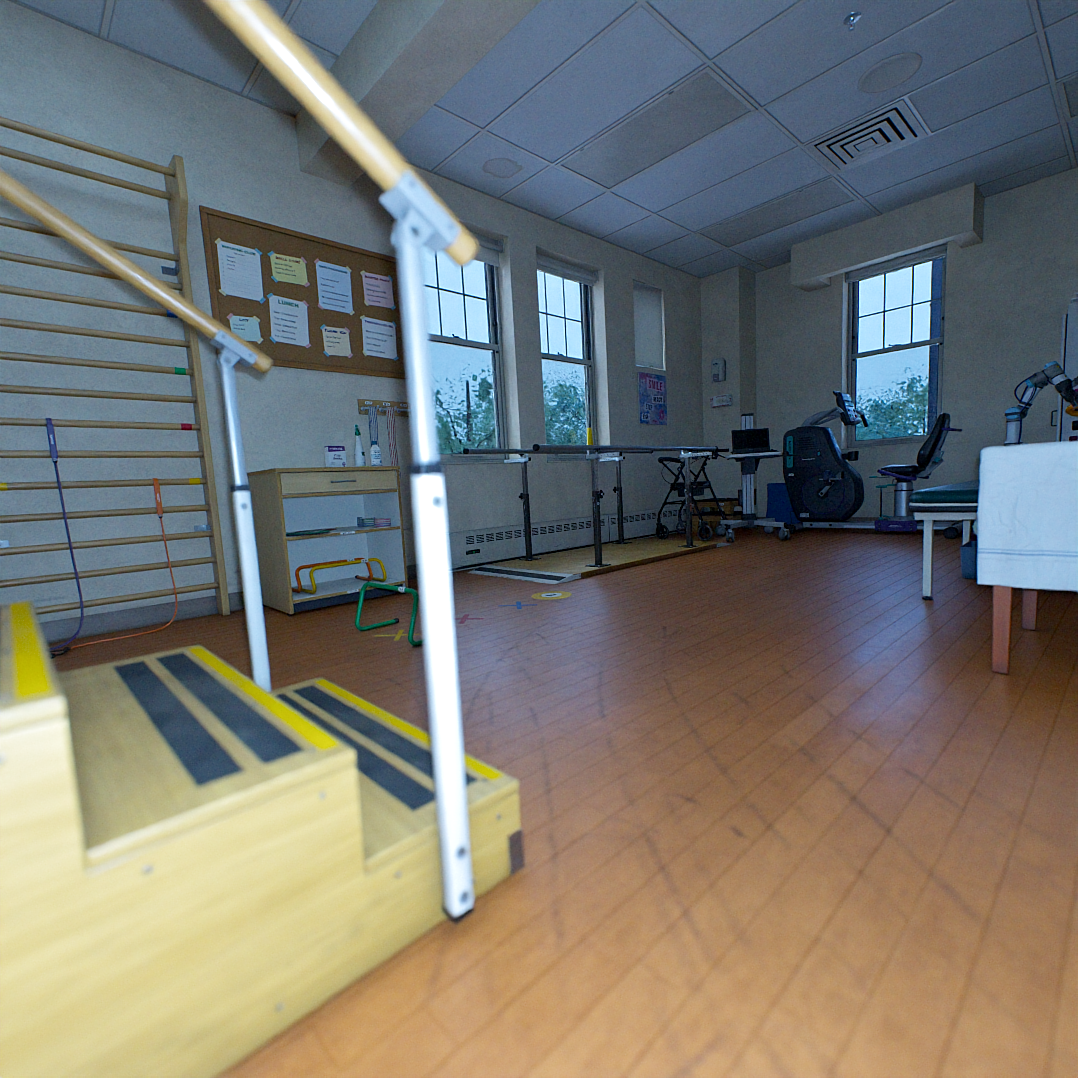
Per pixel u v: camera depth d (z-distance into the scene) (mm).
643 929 793
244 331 3203
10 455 2505
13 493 2592
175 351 2992
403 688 1802
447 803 780
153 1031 581
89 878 539
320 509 3521
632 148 3838
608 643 2174
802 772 1179
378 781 932
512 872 908
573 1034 650
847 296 5838
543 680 1805
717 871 900
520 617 2677
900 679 1660
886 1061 606
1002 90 3498
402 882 772
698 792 1124
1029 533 1572
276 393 3343
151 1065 581
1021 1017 648
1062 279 4602
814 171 4281
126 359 2853
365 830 802
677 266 6025
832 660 1852
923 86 3403
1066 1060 602
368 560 3361
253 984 645
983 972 705
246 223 3187
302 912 679
